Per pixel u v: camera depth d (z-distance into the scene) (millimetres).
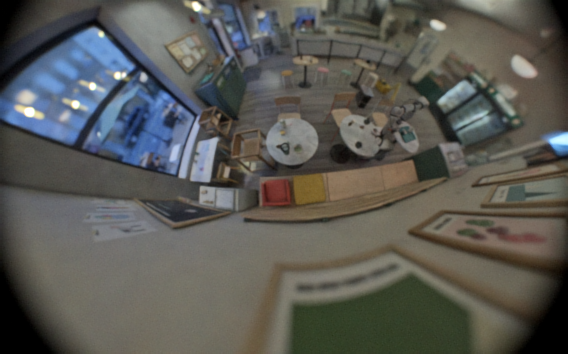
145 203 461
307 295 116
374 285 92
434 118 1633
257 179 1747
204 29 1122
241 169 1850
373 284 95
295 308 86
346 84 2413
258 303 99
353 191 1084
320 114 2082
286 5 2360
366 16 2123
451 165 484
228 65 1737
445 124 1247
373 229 365
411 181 945
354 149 972
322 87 2422
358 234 369
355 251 252
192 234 350
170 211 515
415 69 1991
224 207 1034
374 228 371
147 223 249
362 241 300
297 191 1142
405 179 981
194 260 186
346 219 622
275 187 1139
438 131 1460
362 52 2811
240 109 2460
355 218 595
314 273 185
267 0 2080
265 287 148
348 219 612
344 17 2529
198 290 91
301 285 147
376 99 2113
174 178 1081
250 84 2884
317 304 89
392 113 658
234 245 351
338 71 2717
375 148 939
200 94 1514
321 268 197
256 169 1662
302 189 1143
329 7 2216
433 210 237
